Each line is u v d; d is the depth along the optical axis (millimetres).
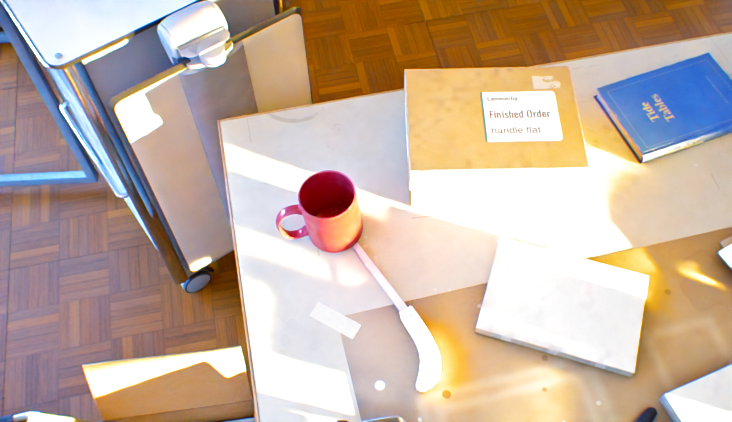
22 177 2053
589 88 1267
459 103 1128
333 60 2325
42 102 2261
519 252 1088
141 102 1197
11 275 1961
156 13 1217
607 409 985
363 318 1058
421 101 1132
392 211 1149
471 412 987
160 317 1891
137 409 1480
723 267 1088
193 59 1199
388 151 1208
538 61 2307
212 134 1332
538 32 2369
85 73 1216
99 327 1881
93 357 1840
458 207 1151
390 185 1174
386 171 1188
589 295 1051
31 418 1382
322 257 1110
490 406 990
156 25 1238
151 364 1421
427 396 999
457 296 1073
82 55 1174
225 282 1938
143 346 1852
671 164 1184
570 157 1073
